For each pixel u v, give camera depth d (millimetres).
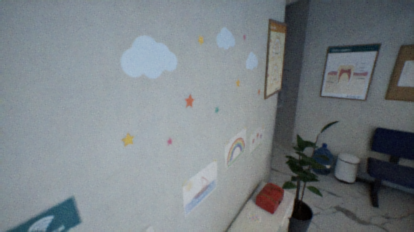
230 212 1375
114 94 538
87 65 470
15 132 387
